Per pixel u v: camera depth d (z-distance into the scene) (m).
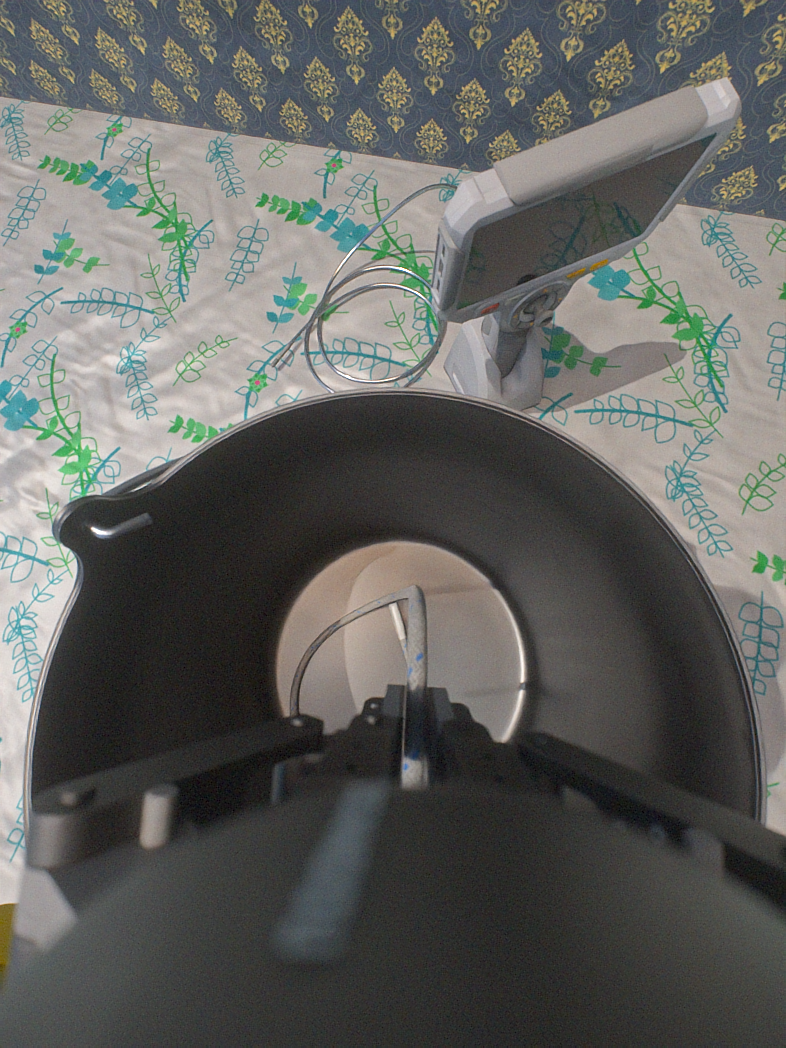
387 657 0.411
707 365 0.461
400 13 0.406
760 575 0.413
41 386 0.499
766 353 0.460
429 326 0.489
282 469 0.276
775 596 0.409
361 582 0.427
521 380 0.423
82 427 0.485
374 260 0.511
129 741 0.250
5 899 0.389
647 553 0.223
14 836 0.400
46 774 0.204
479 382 0.410
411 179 0.533
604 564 0.256
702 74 0.393
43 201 0.556
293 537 0.362
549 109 0.448
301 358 0.489
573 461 0.222
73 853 0.065
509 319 0.325
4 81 0.576
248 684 0.377
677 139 0.215
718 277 0.482
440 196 0.525
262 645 0.404
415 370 0.478
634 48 0.388
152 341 0.504
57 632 0.214
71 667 0.221
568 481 0.238
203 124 0.562
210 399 0.484
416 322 0.490
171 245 0.531
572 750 0.100
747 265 0.484
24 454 0.482
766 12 0.348
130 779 0.077
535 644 0.389
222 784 0.084
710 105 0.214
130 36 0.484
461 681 0.403
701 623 0.207
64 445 0.481
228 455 0.243
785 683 0.393
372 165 0.540
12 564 0.455
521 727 0.387
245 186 0.544
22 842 0.398
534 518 0.287
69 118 0.584
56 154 0.572
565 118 0.452
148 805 0.071
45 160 0.571
